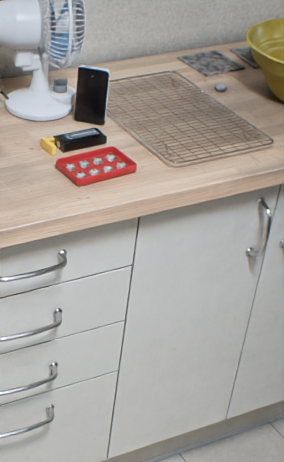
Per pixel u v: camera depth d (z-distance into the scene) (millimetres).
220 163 1900
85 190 1791
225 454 2507
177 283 2016
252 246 2055
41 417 2071
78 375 2045
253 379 2348
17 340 1900
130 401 2179
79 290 1897
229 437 2559
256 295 2160
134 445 2285
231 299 2128
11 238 1687
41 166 1860
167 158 1908
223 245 2011
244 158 1922
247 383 2346
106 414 2167
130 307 1994
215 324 2154
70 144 1901
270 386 2399
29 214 1713
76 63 2274
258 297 2168
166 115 2069
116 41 2288
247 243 2042
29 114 2013
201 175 1857
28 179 1816
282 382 2413
